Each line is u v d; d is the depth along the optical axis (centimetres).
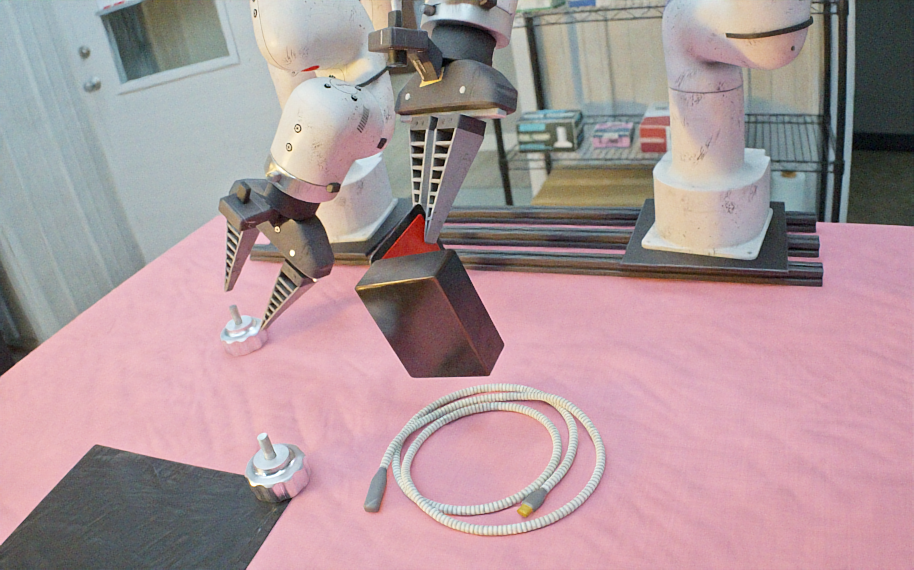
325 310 80.8
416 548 47.4
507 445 55.4
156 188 288.8
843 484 44.4
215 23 273.1
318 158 60.0
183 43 285.3
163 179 286.4
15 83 239.8
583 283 75.9
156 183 287.6
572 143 195.8
